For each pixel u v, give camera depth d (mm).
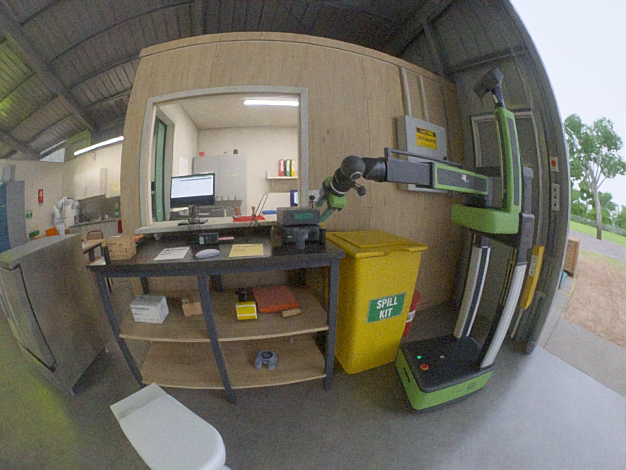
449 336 1282
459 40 1400
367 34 2391
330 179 782
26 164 1276
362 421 971
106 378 921
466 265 2046
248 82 1357
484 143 1668
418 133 1641
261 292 1471
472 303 1157
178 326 1059
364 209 1778
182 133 2659
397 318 1337
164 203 2336
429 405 889
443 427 767
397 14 1813
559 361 685
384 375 1350
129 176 1254
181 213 2096
